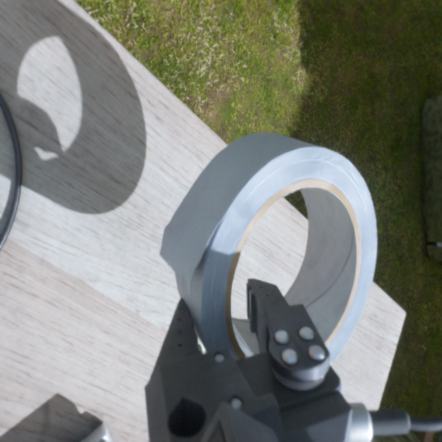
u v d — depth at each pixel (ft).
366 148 5.292
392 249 5.632
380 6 5.357
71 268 0.899
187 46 3.931
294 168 0.525
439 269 6.193
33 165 0.854
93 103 0.913
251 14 4.319
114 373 0.956
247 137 0.627
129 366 0.974
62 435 0.900
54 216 0.878
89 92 0.908
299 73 4.673
